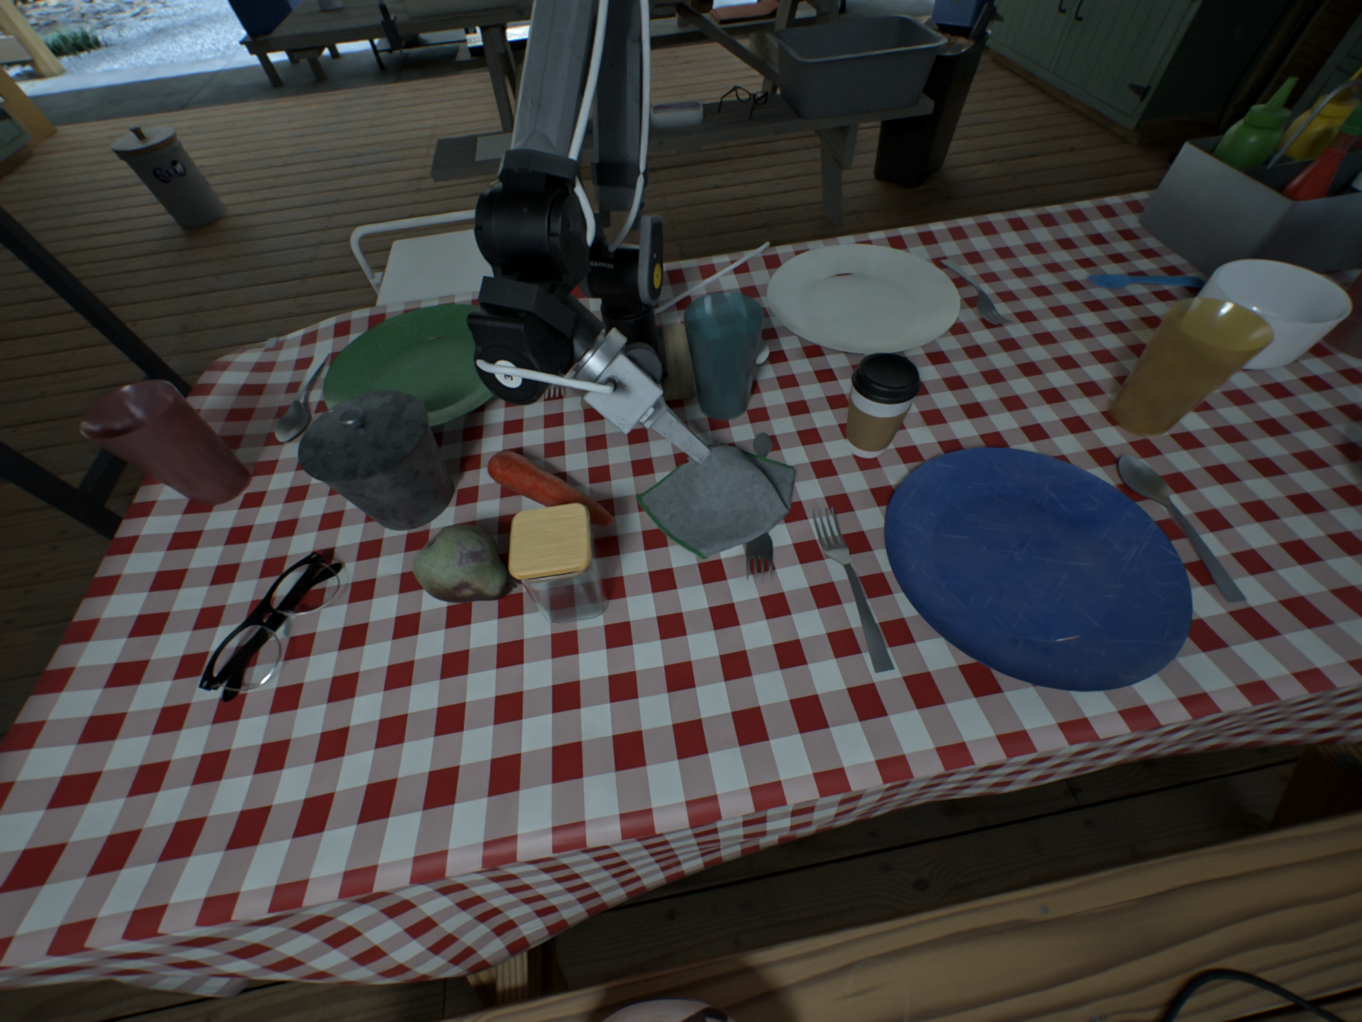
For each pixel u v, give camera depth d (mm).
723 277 812
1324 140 714
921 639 477
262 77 4054
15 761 445
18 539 1580
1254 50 2372
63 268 1408
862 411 543
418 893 500
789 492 569
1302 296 645
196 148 3293
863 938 604
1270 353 614
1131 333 700
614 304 616
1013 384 658
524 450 639
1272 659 440
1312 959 573
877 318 742
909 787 563
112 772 448
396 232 2534
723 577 526
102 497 1393
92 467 1419
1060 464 557
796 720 438
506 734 449
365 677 487
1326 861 621
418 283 965
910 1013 566
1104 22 2602
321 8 1991
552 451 636
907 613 493
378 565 556
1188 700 423
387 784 429
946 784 592
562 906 617
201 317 2208
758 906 981
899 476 586
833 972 589
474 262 996
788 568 527
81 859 408
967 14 3463
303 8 2026
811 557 533
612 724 448
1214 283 630
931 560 519
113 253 2569
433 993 936
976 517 545
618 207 554
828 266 810
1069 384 652
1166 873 622
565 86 397
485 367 412
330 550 571
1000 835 1023
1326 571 492
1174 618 458
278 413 700
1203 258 759
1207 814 1024
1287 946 580
